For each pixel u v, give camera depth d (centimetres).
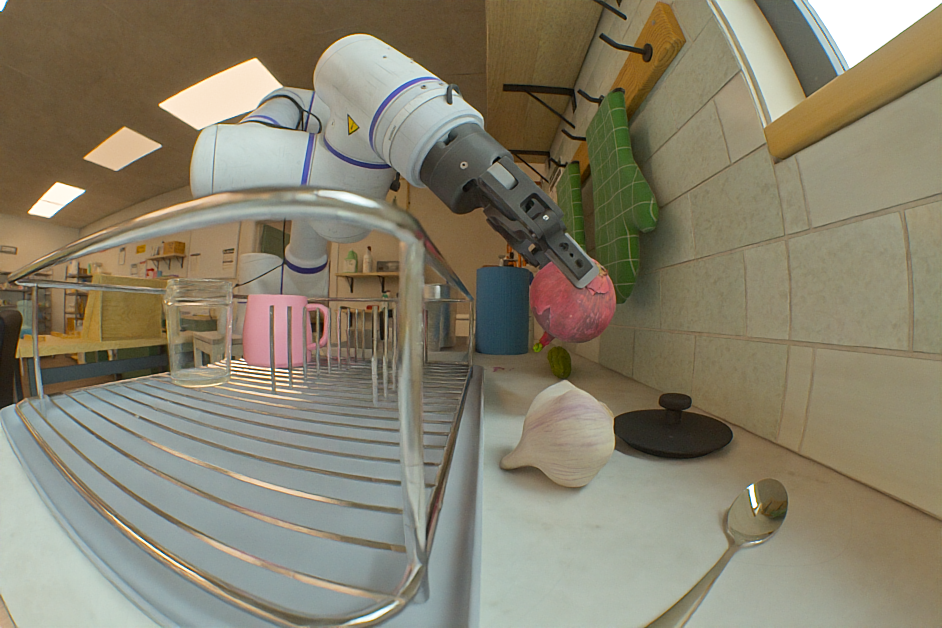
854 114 6.5
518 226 23.2
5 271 149.1
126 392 19.5
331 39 147.5
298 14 119.3
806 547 5.6
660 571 7.9
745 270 20.2
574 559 9.6
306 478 14.4
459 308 301.7
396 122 24.1
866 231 8.0
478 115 25.7
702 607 5.5
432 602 7.3
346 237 40.2
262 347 32.8
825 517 6.5
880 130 5.0
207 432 17.5
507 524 12.3
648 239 37.9
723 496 11.5
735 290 21.5
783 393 15.3
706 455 16.5
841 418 9.6
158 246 313.8
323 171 31.5
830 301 11.4
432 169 25.4
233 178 26.8
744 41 14.5
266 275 97.7
